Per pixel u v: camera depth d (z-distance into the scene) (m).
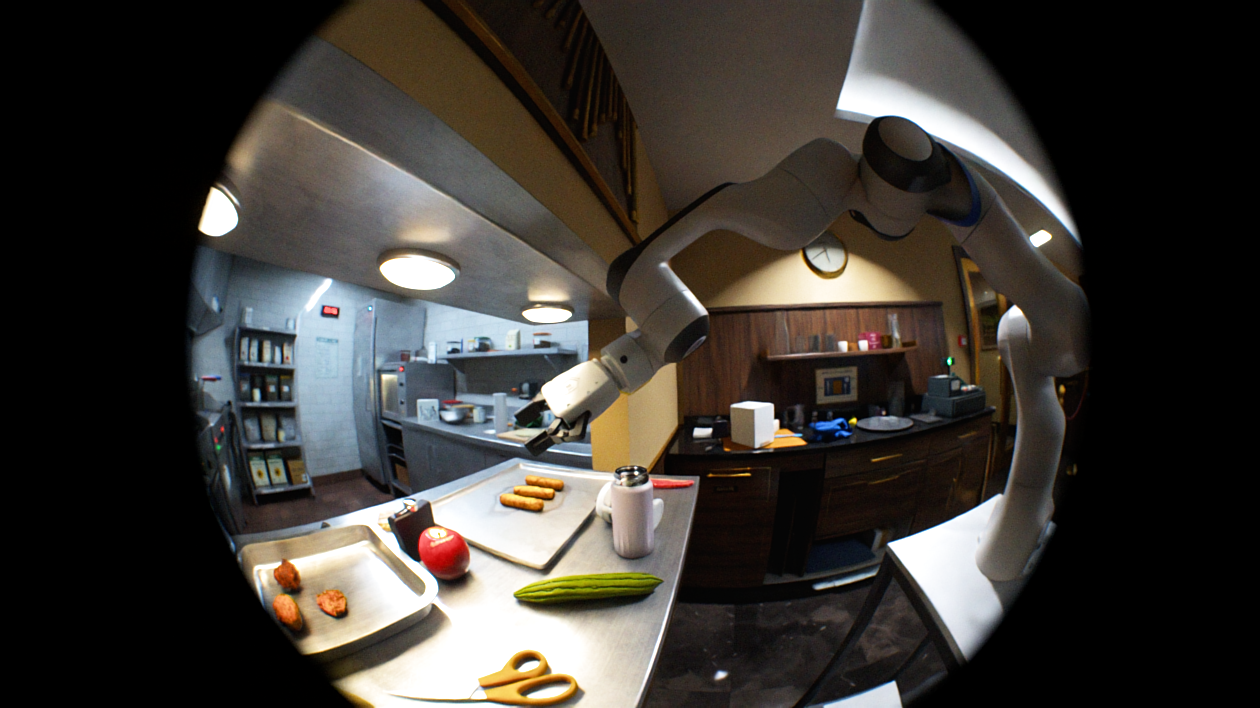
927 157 0.127
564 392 0.417
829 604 0.773
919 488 0.820
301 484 0.976
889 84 0.558
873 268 1.461
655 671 0.158
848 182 0.244
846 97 0.801
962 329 1.169
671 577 0.305
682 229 0.363
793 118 0.906
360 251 0.222
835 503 0.971
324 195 0.107
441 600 0.191
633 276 0.388
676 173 1.467
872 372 1.402
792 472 1.488
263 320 0.855
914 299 1.346
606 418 0.796
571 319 0.794
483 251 0.305
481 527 0.398
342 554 0.167
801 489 1.270
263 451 0.678
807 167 0.252
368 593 0.132
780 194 0.276
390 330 2.103
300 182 0.074
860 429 1.134
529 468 0.756
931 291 1.292
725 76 0.743
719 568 1.088
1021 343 0.104
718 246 1.779
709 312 1.726
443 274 0.316
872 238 1.465
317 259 0.192
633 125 0.914
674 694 0.465
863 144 0.192
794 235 0.293
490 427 1.697
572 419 0.412
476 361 2.273
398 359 2.193
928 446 0.835
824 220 0.277
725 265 1.759
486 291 0.469
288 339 1.205
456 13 0.103
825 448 1.001
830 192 0.252
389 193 0.151
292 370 1.246
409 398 1.801
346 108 0.060
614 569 0.327
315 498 1.084
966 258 1.151
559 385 0.439
